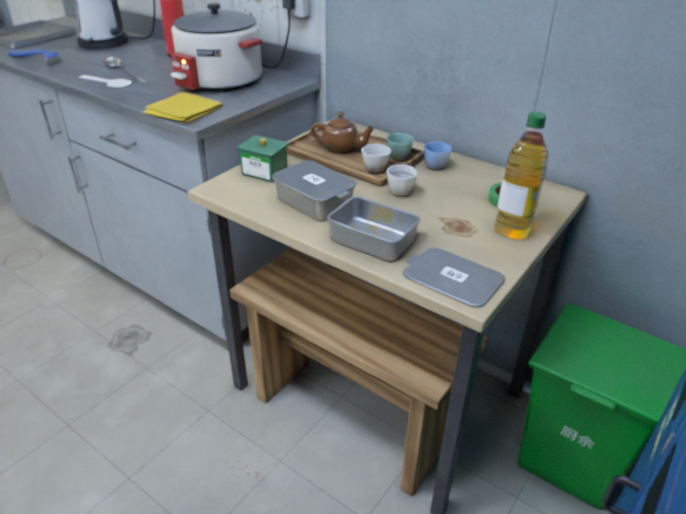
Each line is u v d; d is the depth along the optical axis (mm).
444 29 1495
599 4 1250
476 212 1373
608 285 1551
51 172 2160
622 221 1446
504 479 1616
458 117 1590
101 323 2124
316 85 1809
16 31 2256
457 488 1592
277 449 1689
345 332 1464
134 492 1567
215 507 1536
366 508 1540
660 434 956
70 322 2126
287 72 1868
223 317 1882
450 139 1638
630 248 1466
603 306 1590
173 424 1757
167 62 1945
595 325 1502
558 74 1374
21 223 2681
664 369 1374
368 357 1393
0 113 2197
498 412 1811
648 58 1242
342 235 1232
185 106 1581
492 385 1903
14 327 2099
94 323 2124
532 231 1308
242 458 1662
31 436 1709
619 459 1395
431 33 1522
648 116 1296
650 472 849
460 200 1419
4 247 2518
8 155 2338
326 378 1920
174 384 1888
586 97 1360
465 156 1623
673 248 1399
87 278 2345
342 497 1566
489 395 1868
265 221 1327
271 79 1809
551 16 1322
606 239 1494
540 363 1388
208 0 1949
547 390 1423
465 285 1134
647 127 1308
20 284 2306
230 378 1914
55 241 2561
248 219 1342
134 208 1897
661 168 1331
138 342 2046
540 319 1668
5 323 2115
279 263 1702
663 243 1409
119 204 1948
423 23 1522
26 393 1845
